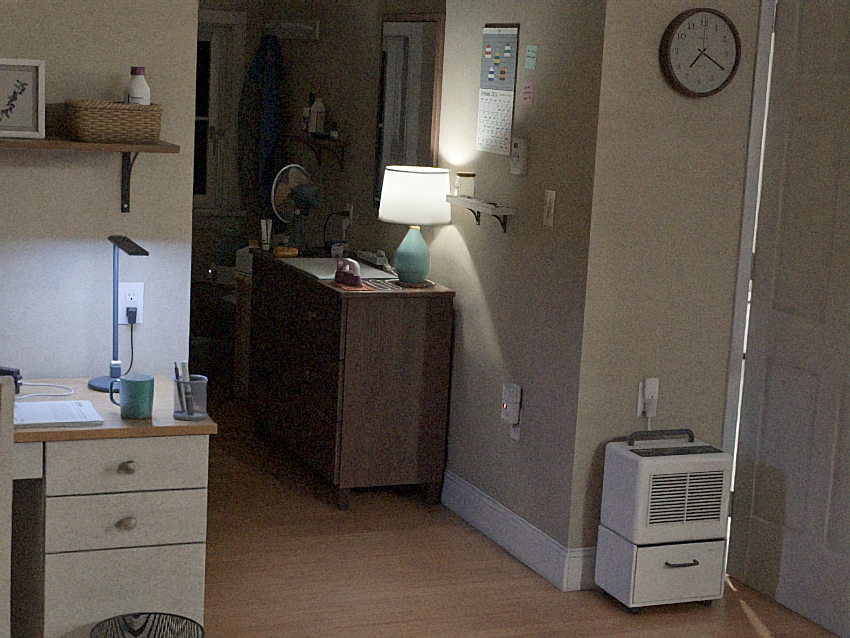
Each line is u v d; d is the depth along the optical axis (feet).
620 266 15.620
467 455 18.326
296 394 19.614
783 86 15.693
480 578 16.273
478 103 17.882
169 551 12.281
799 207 15.519
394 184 18.098
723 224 16.005
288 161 24.777
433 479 18.783
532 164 16.599
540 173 16.424
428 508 18.714
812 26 15.274
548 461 16.350
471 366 18.178
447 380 18.618
